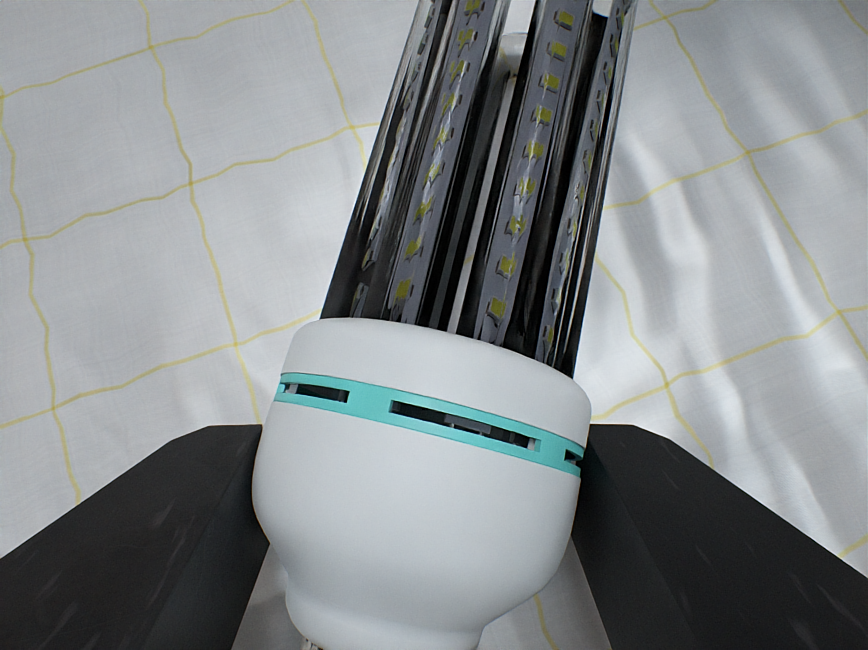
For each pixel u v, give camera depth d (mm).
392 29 159
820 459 126
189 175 151
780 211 140
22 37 165
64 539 70
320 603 79
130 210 150
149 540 70
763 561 68
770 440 127
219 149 153
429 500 70
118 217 149
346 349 79
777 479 125
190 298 143
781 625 59
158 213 149
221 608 78
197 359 139
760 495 125
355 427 74
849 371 130
